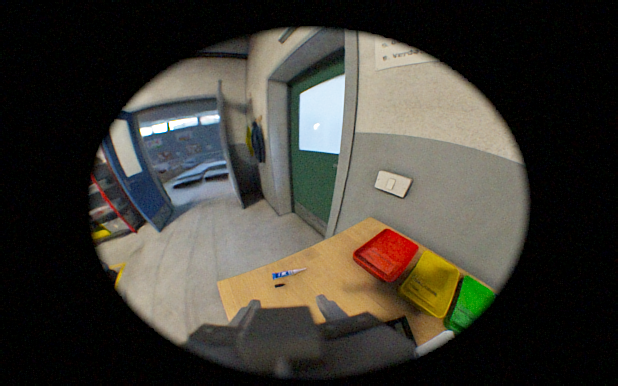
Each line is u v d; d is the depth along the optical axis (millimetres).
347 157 503
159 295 504
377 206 484
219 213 1868
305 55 386
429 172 277
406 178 329
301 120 1013
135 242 947
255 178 2555
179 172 5377
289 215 1892
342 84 518
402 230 415
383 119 313
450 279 188
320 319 165
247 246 1287
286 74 654
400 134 298
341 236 400
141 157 998
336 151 859
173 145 6942
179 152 7621
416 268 254
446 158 221
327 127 817
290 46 329
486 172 143
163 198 1575
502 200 121
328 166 970
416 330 105
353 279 254
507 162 90
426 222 327
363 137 409
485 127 101
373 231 419
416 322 122
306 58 423
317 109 798
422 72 124
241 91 1338
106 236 685
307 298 211
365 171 471
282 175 1510
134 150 828
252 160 2255
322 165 1024
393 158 355
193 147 8183
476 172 166
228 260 1078
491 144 108
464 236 222
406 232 402
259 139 1337
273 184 1531
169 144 6659
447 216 264
